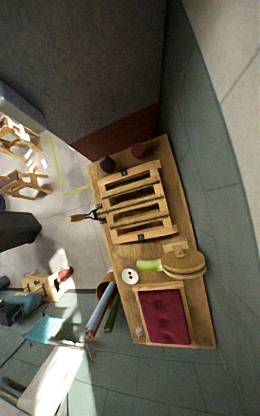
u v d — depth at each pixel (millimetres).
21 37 275
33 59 324
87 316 1292
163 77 485
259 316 273
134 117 682
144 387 629
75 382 719
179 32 288
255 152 195
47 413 536
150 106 624
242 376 419
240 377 438
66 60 348
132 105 592
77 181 1757
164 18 302
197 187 485
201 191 457
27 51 303
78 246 1837
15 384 760
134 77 453
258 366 309
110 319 904
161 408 536
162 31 330
